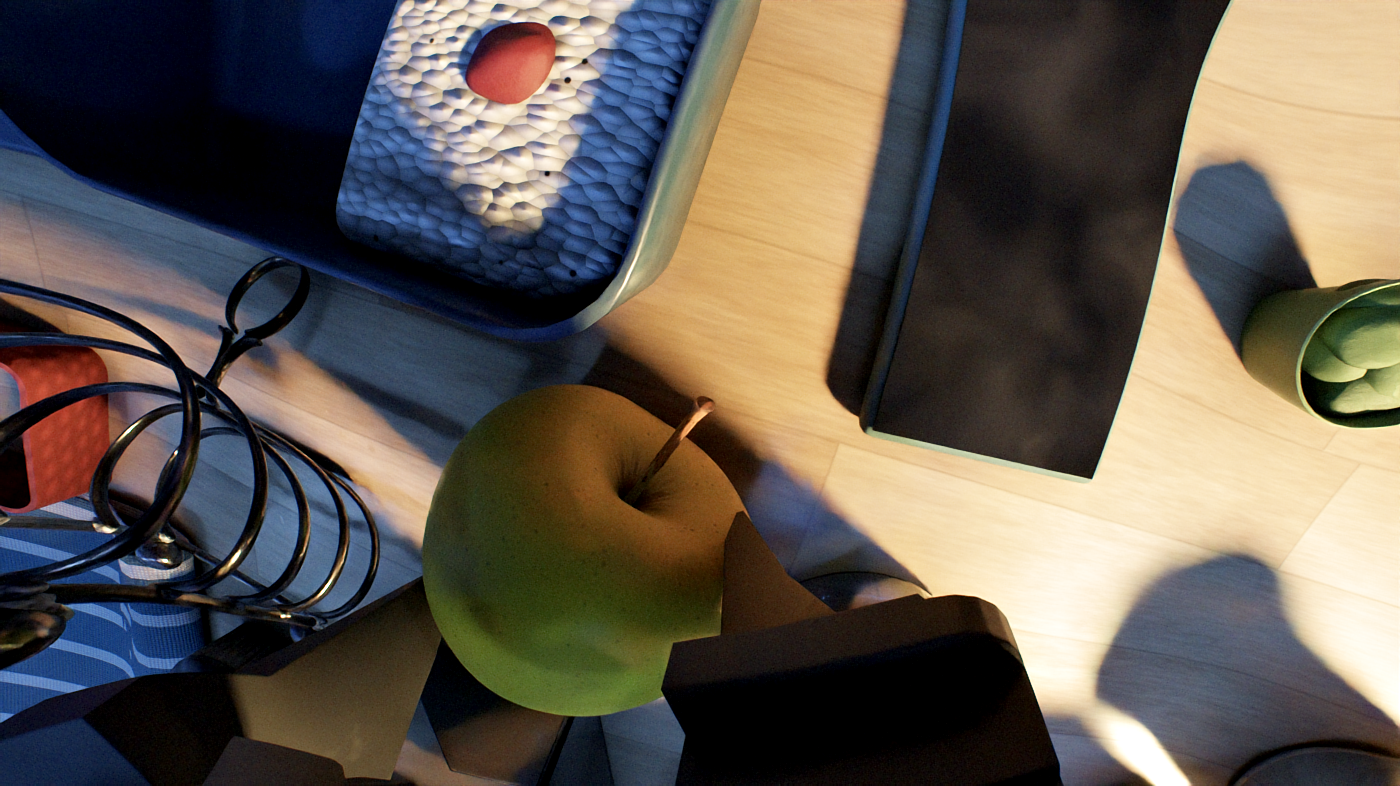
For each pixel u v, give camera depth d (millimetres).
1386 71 120
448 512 113
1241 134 127
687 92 98
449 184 118
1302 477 150
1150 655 173
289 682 95
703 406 119
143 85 131
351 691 108
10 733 72
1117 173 127
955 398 148
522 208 118
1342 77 121
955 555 170
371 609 123
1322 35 119
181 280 175
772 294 156
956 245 138
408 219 120
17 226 177
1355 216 129
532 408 126
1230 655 170
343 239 133
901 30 134
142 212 170
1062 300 138
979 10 121
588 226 117
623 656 107
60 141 118
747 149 147
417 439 179
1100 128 124
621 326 162
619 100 110
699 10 104
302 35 144
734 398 164
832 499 169
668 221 122
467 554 108
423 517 186
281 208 144
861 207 147
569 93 110
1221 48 122
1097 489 159
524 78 108
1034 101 125
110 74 125
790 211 150
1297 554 157
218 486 198
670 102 110
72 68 120
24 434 177
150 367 188
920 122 140
